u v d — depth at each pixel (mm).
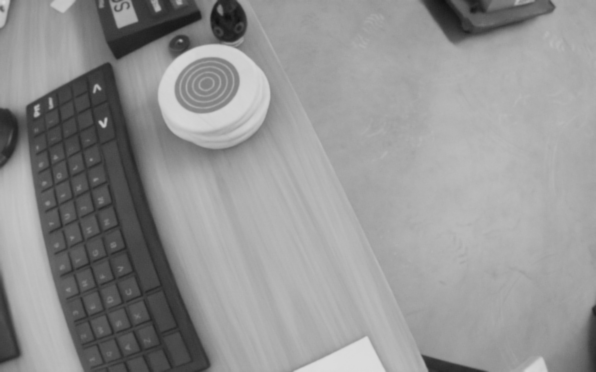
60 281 336
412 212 1317
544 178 1375
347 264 368
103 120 393
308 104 1441
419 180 1356
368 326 348
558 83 1536
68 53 443
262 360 335
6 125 385
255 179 393
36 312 335
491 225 1308
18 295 339
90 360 310
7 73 434
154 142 403
